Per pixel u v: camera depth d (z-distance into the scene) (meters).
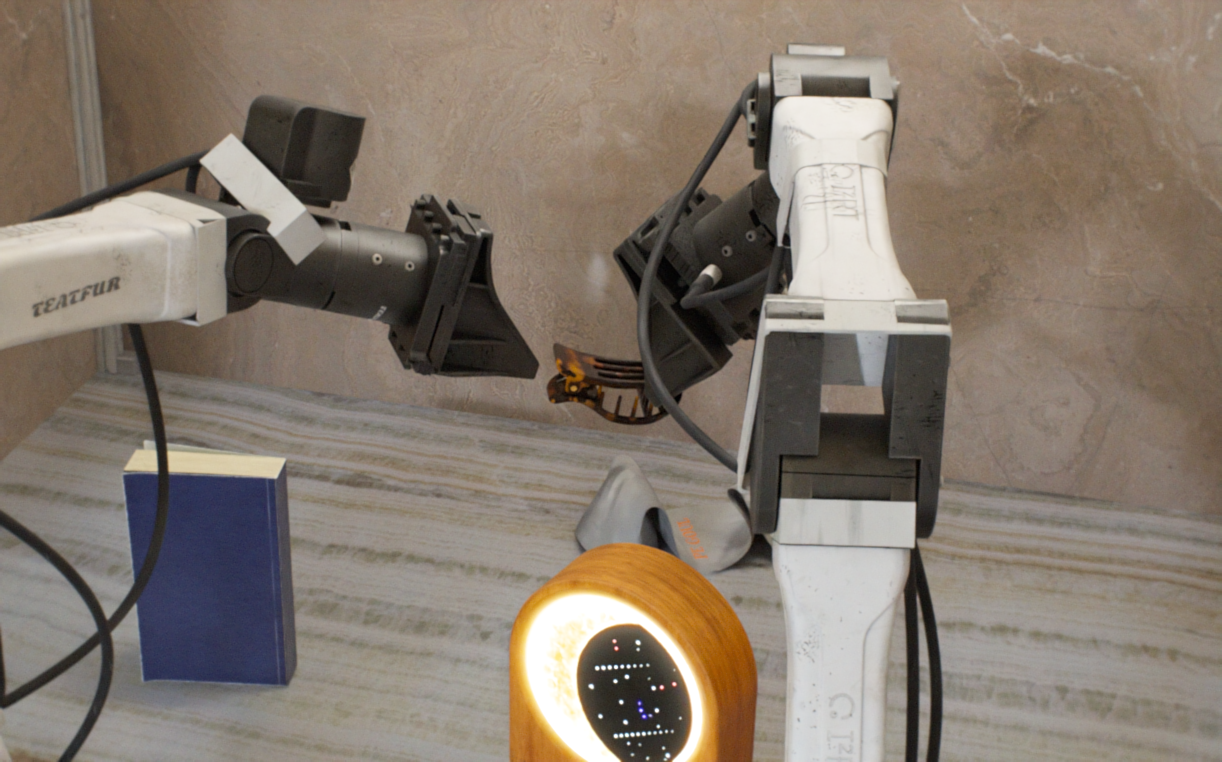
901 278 1.006
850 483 0.995
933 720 1.090
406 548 1.687
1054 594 1.643
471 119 1.777
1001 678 1.536
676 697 1.279
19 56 1.747
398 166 1.815
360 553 1.678
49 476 1.783
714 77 1.705
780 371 0.980
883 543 0.994
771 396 0.983
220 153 1.181
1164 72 1.610
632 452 1.845
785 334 0.975
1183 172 1.641
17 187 1.772
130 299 1.086
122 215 1.099
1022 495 1.788
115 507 1.737
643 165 1.755
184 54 1.819
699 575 1.297
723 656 1.273
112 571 1.646
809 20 1.663
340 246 1.209
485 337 1.282
